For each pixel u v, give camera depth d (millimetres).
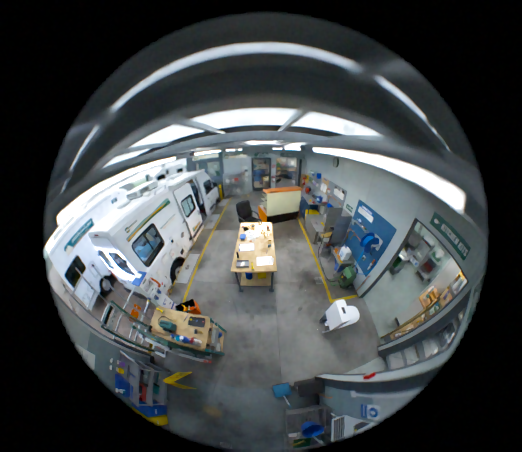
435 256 1742
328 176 3842
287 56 160
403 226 1349
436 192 605
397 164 326
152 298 1565
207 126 1039
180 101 194
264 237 2896
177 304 2235
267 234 2984
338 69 171
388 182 1567
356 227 2643
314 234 3828
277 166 10691
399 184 1328
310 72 160
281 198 4263
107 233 1150
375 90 197
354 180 2564
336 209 3198
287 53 137
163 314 1305
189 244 3816
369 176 2036
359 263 2496
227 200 6910
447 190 118
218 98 211
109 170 404
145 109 171
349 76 145
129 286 2154
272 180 7519
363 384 358
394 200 1498
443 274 975
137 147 853
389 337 1320
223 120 1058
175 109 206
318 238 3817
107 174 388
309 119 1060
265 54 152
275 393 994
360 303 2230
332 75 154
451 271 736
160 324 1068
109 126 135
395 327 1486
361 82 140
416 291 1978
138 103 143
